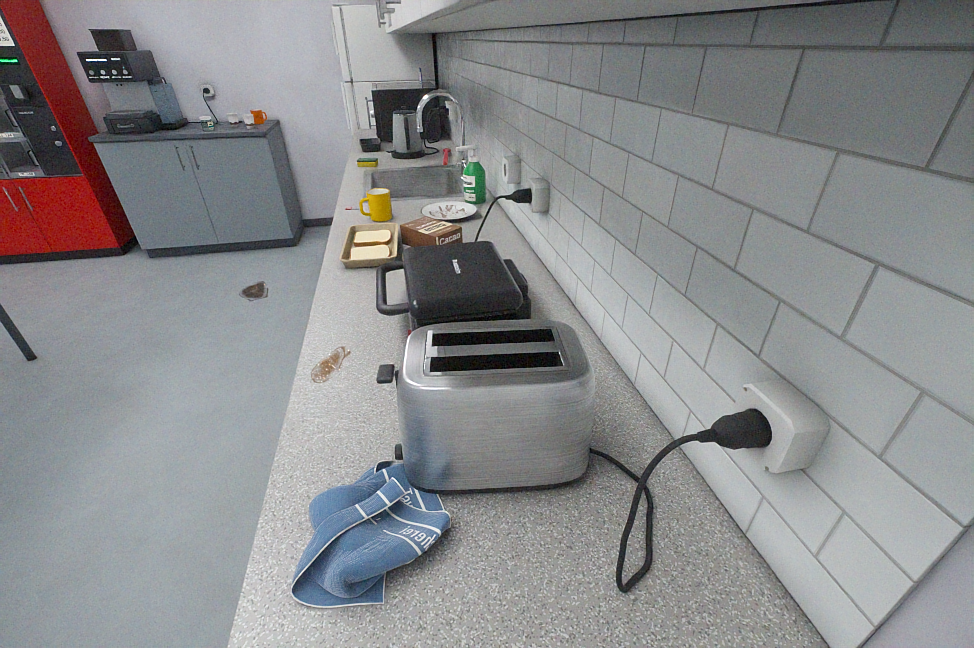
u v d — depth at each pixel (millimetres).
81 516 1665
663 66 637
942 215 334
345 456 702
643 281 755
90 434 2009
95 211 3437
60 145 3163
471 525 600
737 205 528
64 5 3129
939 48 325
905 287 363
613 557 561
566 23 962
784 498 511
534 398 552
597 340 960
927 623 387
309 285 3194
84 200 3386
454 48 2360
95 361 2464
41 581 1470
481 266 994
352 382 852
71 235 3491
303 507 627
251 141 3289
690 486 648
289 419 772
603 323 931
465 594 526
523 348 607
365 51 3029
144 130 3168
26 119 3078
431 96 1863
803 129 435
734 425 464
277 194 3507
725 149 537
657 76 653
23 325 2785
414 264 1007
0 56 2894
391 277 1226
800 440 443
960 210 323
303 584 533
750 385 485
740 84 504
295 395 823
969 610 355
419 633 493
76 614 1384
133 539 1585
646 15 606
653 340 746
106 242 3562
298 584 531
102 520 1650
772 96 465
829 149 412
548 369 568
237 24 3350
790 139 450
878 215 377
